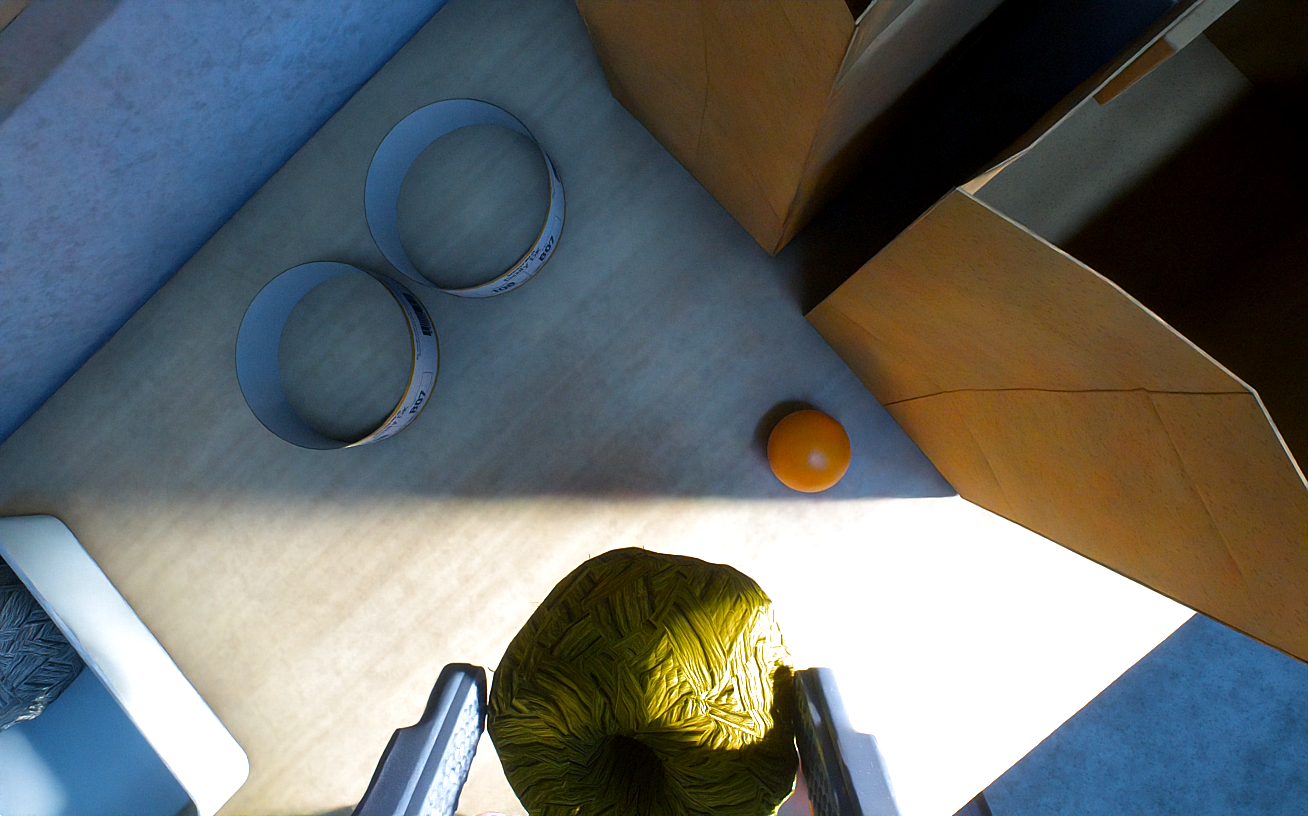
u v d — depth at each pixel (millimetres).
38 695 363
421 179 383
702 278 368
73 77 276
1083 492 206
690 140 335
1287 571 134
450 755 161
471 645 378
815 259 363
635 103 351
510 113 379
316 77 365
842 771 152
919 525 357
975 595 354
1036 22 353
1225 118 342
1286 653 147
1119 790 1136
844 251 361
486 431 378
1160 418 152
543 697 179
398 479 383
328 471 387
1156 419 153
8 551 357
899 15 158
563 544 374
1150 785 1132
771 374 364
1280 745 1114
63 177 306
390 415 384
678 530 368
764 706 173
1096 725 1140
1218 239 342
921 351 255
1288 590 136
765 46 184
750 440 365
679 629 172
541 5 378
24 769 398
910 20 160
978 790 353
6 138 276
